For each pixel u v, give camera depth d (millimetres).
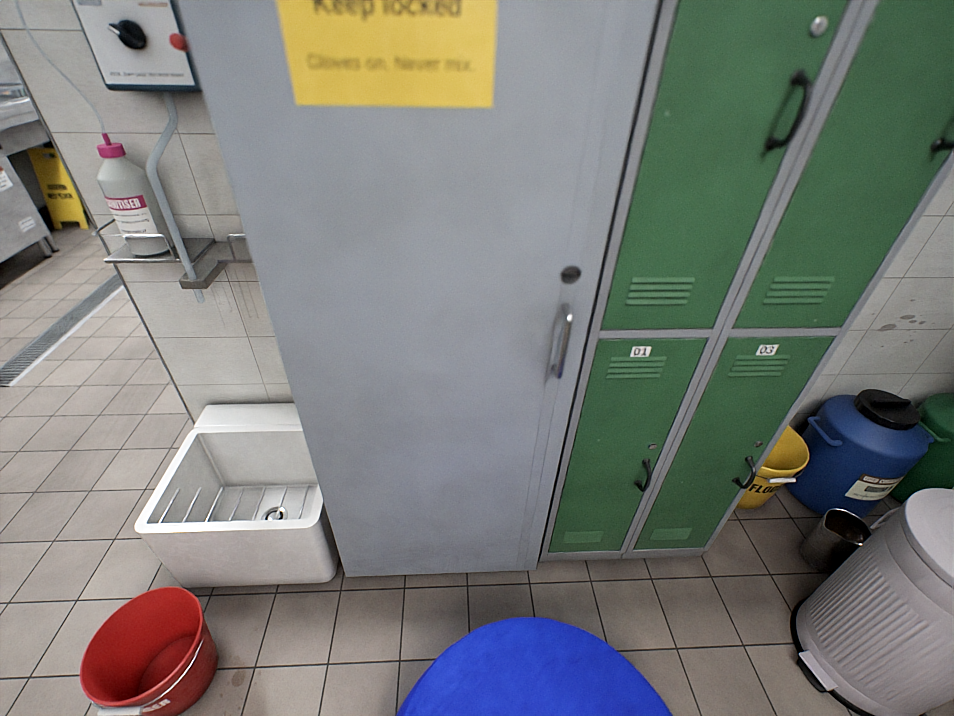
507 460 1055
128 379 2187
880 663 1093
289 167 643
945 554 946
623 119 624
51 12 946
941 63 663
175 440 1890
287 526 1240
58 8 943
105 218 1210
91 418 1980
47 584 1418
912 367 1675
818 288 886
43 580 1427
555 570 1483
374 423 962
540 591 1429
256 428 1523
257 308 1398
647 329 935
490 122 619
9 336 2445
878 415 1450
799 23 626
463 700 914
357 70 575
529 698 903
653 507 1324
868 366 1662
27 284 2889
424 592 1420
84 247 3331
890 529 1065
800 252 840
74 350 2359
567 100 607
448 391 916
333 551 1426
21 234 2937
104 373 2219
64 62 999
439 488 1108
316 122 609
